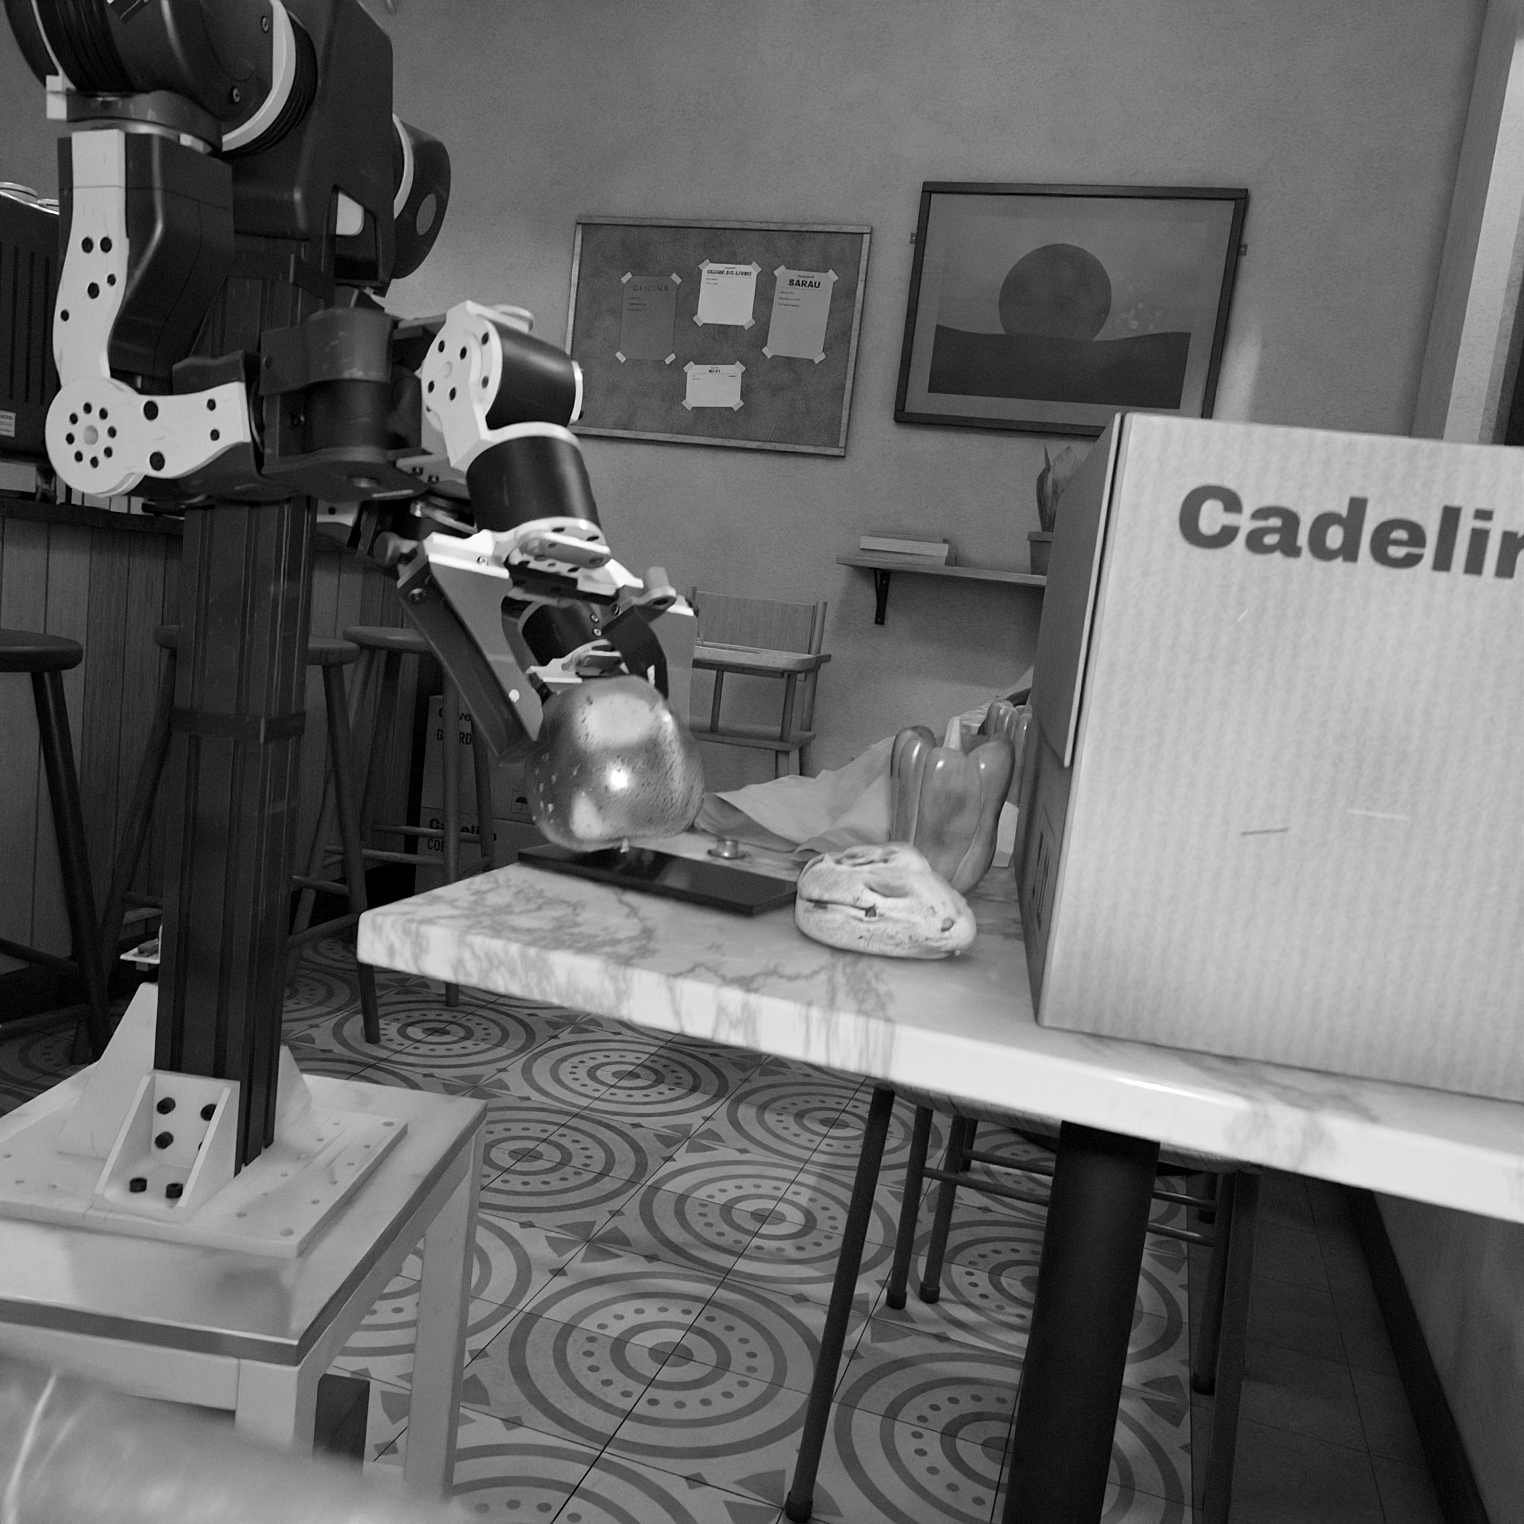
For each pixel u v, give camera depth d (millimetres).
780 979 602
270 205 772
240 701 863
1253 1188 1201
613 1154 2128
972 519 3303
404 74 3645
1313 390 3049
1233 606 543
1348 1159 504
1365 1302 1928
